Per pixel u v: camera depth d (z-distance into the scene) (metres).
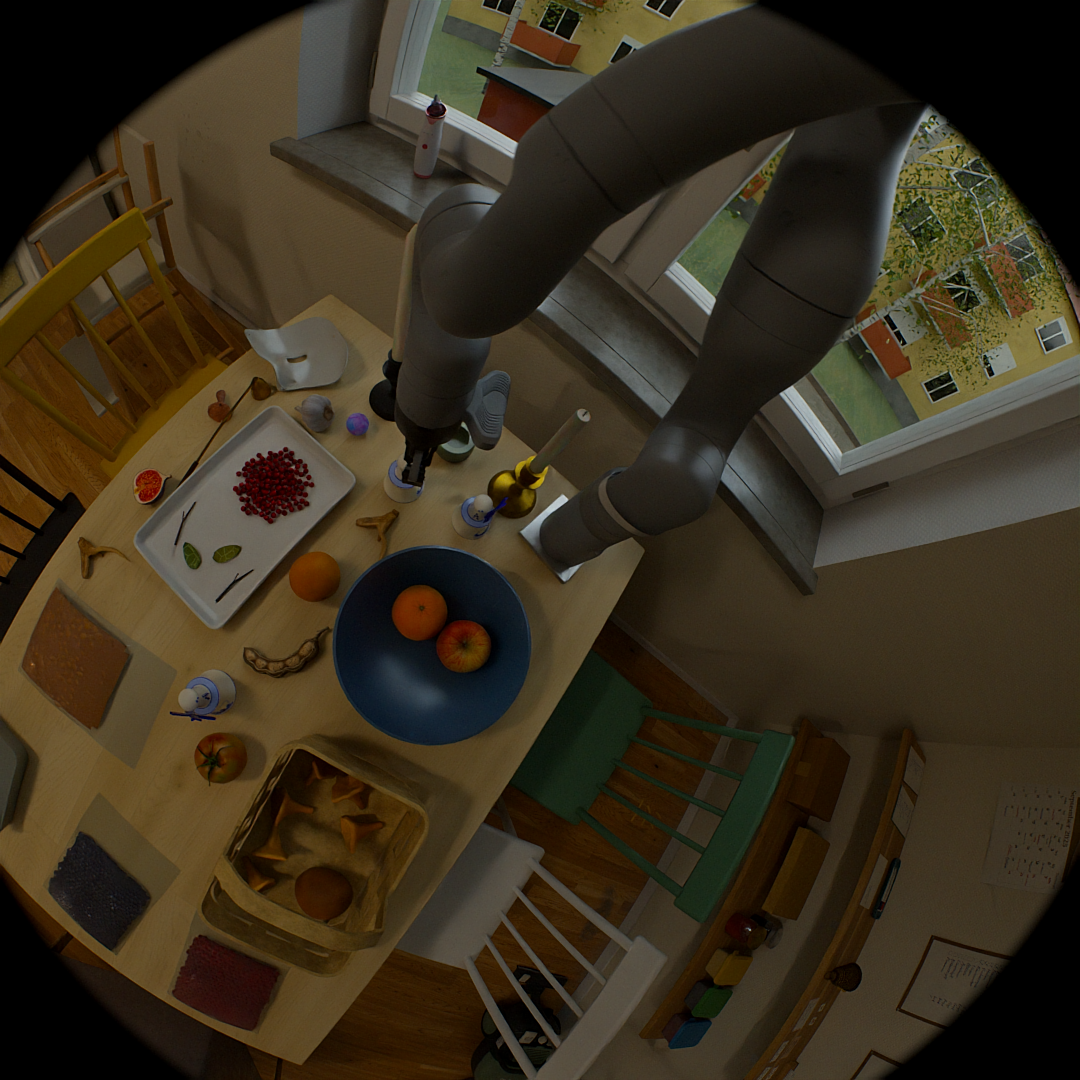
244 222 0.672
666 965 1.028
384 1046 0.848
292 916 0.257
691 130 0.099
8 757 0.246
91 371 0.659
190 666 0.412
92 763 0.321
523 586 0.619
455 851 0.502
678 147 0.108
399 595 0.488
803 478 0.735
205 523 0.445
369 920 0.361
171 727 0.385
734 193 0.385
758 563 0.791
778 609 0.871
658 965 0.459
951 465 0.482
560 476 0.682
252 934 0.309
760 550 0.756
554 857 1.269
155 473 0.403
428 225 0.174
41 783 0.270
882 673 0.789
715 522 0.775
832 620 0.774
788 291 0.169
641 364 0.597
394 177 0.484
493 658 0.545
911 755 0.762
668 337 0.645
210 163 0.507
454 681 0.535
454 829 0.509
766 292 0.178
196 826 0.370
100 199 0.649
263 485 0.475
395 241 0.582
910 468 0.531
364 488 0.548
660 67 0.079
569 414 0.764
